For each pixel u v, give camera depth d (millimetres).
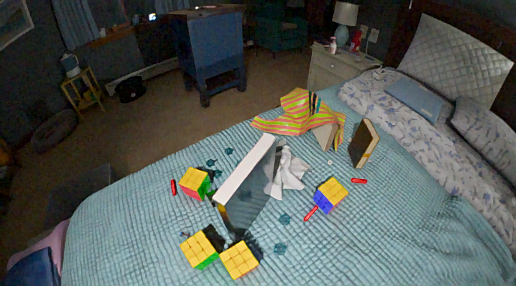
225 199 229
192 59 1478
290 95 635
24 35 981
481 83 540
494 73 464
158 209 432
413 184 450
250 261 304
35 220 908
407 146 540
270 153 302
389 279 285
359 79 850
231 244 377
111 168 976
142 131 1632
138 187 479
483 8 412
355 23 1193
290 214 423
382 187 453
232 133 620
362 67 1117
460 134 562
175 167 526
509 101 465
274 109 711
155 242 372
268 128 624
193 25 1251
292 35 2500
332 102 741
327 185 410
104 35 1641
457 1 540
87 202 432
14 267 230
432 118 610
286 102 630
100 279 291
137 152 1445
